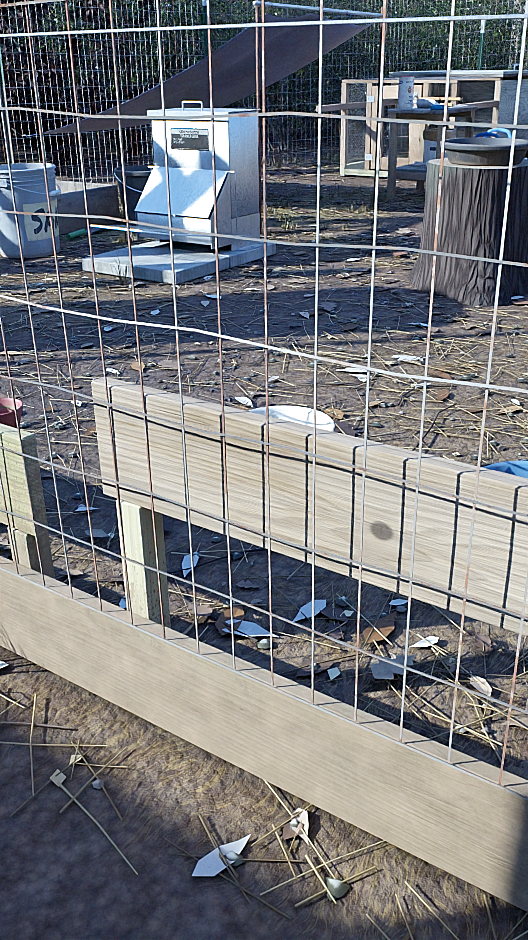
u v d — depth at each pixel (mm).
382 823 910
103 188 4444
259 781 1008
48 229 3775
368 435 1934
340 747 904
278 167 6767
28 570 1154
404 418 2019
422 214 4668
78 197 4321
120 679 1094
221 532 922
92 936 830
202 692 1006
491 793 808
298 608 1316
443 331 2661
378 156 647
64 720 1109
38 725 1092
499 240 2905
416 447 1837
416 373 2310
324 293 3112
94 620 1080
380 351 2467
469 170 2842
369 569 823
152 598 1044
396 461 761
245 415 855
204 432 883
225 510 906
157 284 3269
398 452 768
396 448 776
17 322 2838
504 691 1137
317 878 886
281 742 957
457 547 757
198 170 3510
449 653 1222
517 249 2989
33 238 3746
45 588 1111
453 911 848
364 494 795
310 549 819
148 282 3303
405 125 6904
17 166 3864
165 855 915
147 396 913
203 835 939
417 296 3053
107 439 974
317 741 922
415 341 2549
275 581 1400
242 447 860
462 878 871
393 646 1239
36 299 3112
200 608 1308
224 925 838
